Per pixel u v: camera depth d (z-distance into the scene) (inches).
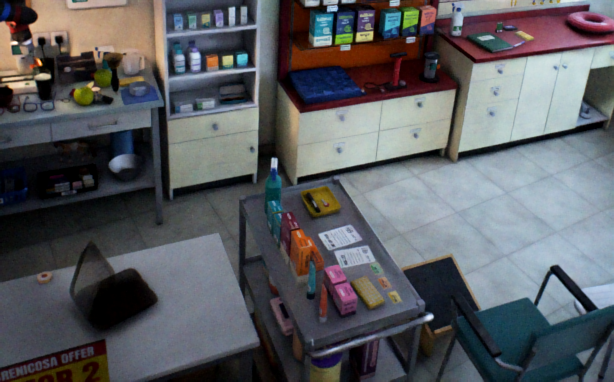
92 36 148.73
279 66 171.88
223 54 161.95
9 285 95.83
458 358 127.80
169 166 156.81
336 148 171.34
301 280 93.07
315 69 175.80
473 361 108.18
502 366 96.29
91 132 136.15
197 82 164.65
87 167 148.59
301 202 110.81
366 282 94.80
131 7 149.95
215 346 89.79
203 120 155.75
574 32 198.31
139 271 100.69
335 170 177.66
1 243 143.51
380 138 176.72
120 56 137.82
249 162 166.63
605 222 170.71
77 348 72.20
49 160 152.60
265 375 110.51
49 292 95.39
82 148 151.71
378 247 102.68
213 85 166.98
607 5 220.77
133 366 85.79
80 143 151.48
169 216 156.62
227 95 161.62
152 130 142.82
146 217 155.52
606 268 154.97
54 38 144.87
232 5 160.30
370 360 95.08
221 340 90.77
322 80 170.50
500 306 117.03
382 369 98.22
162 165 167.67
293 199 111.32
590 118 210.92
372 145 176.48
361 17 166.38
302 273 92.59
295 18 168.99
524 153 197.00
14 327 89.43
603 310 97.55
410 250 154.05
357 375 96.64
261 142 181.23
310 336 84.76
